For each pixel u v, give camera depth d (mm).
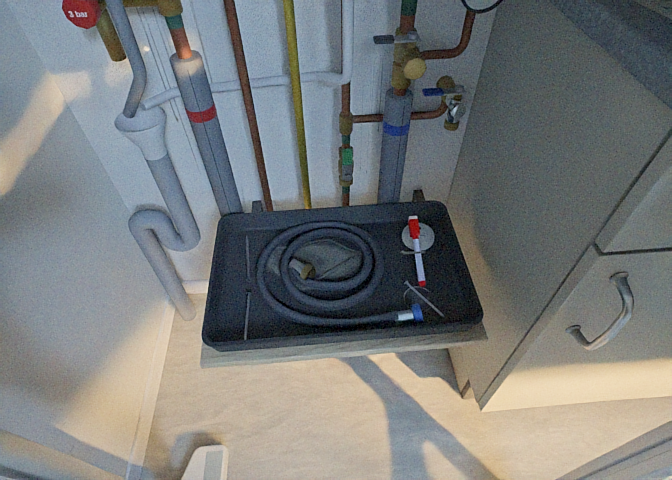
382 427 915
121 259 853
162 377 994
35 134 620
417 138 826
